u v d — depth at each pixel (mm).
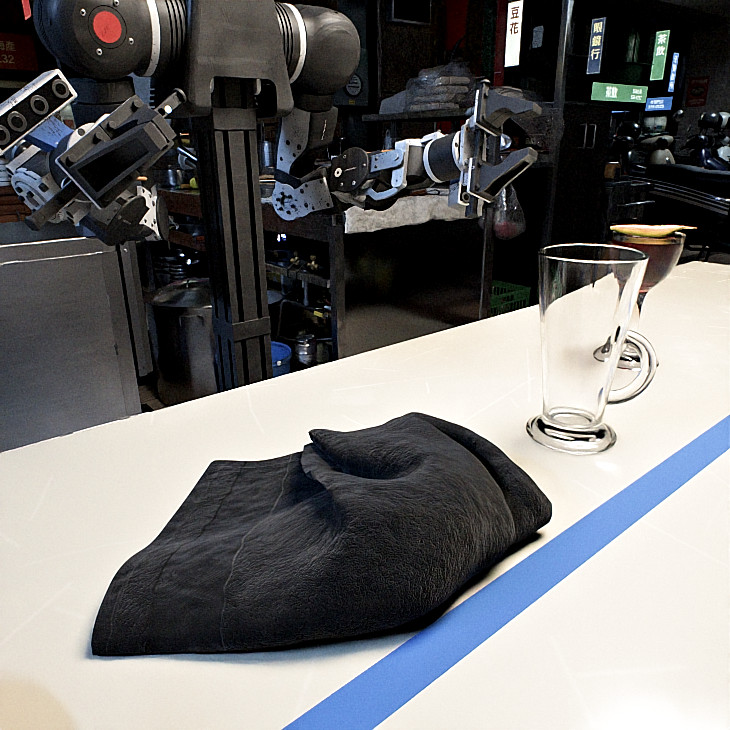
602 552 348
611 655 278
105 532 373
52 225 2104
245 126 769
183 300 2394
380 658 279
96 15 610
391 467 365
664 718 248
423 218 2322
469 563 306
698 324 770
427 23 5038
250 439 488
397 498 306
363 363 653
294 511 345
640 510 386
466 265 2628
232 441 485
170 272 3661
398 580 284
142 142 418
